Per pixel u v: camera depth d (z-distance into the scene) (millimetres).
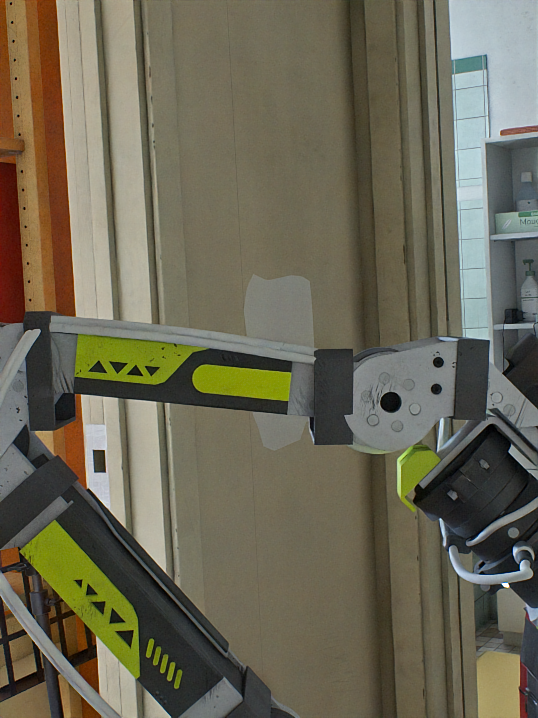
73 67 1289
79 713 1995
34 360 614
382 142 1680
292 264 1540
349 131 1696
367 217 1715
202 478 1346
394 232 1682
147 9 1246
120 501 1288
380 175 1686
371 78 1681
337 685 1639
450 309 1804
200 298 1347
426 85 1701
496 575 592
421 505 645
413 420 620
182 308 1296
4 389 593
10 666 1798
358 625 1700
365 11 1677
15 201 1970
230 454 1399
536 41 3846
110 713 624
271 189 1494
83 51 1264
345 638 1663
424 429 620
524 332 3922
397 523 1718
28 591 1853
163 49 1270
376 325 1722
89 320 612
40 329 610
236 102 1422
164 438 1277
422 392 619
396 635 1734
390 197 1680
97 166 1267
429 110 1704
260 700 663
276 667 1489
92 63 1259
